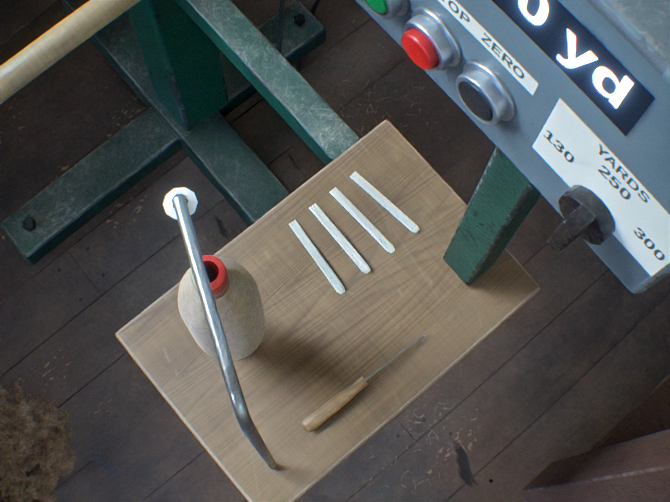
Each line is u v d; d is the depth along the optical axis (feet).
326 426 3.031
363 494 4.813
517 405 4.937
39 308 5.083
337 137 3.372
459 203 3.236
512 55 1.452
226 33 3.487
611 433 4.247
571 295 5.100
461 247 2.930
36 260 5.108
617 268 1.635
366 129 5.365
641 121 1.269
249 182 5.067
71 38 2.315
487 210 2.547
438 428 4.906
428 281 3.161
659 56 1.149
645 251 1.502
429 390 4.962
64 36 2.306
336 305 3.139
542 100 1.468
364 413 3.042
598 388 4.959
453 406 4.939
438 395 4.955
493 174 2.353
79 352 5.017
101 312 5.076
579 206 1.501
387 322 3.123
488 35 1.468
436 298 3.145
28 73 2.295
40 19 5.569
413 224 3.194
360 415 3.040
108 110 5.400
